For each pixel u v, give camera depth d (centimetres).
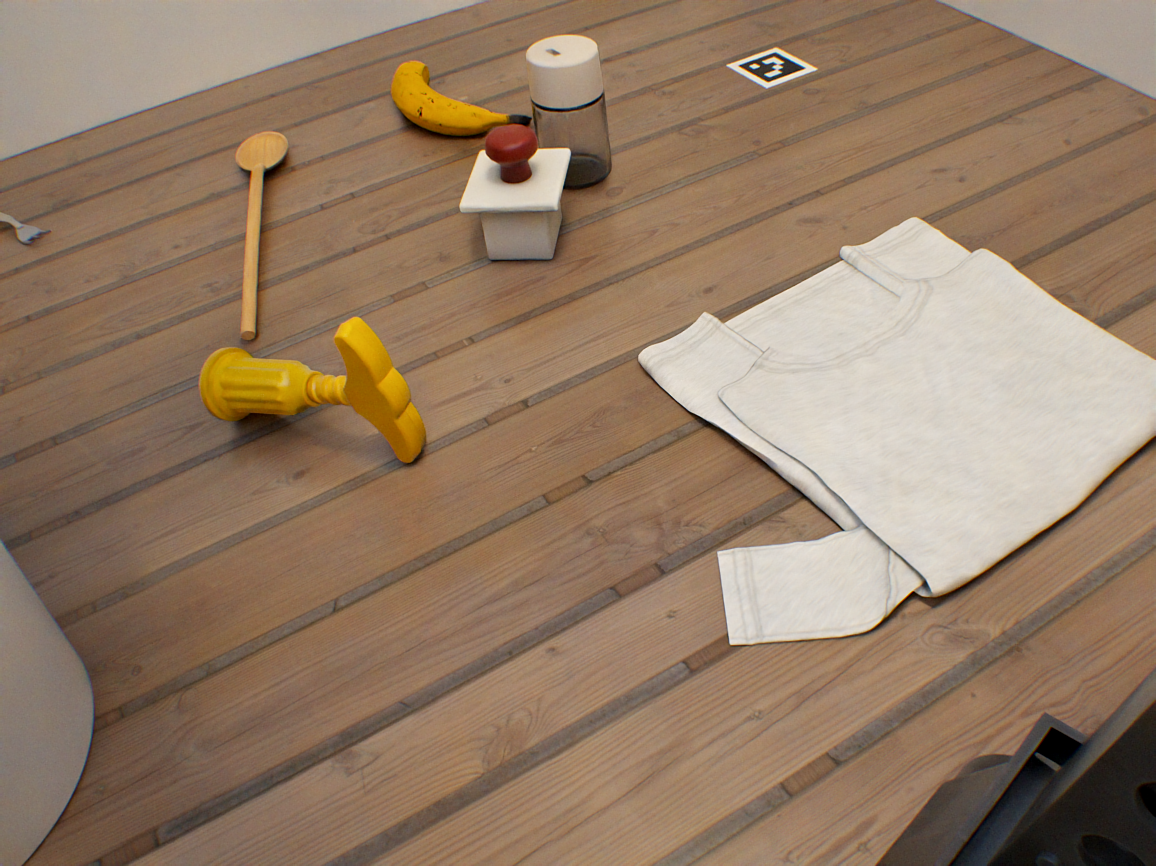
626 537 58.4
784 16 107.3
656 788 47.5
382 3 109.7
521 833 46.4
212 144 96.1
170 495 63.3
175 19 99.2
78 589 58.3
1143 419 59.0
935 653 51.5
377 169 90.0
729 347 68.6
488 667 52.9
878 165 84.7
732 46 102.7
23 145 98.2
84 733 50.3
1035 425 60.5
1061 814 19.2
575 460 63.0
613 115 93.9
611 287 75.2
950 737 48.2
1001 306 68.5
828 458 59.2
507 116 92.5
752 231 79.1
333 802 48.0
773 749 48.5
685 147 88.9
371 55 107.6
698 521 58.9
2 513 63.2
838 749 48.2
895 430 61.6
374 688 52.4
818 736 48.8
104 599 57.7
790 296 72.6
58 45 94.7
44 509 63.2
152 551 60.1
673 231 79.8
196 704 52.3
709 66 99.8
